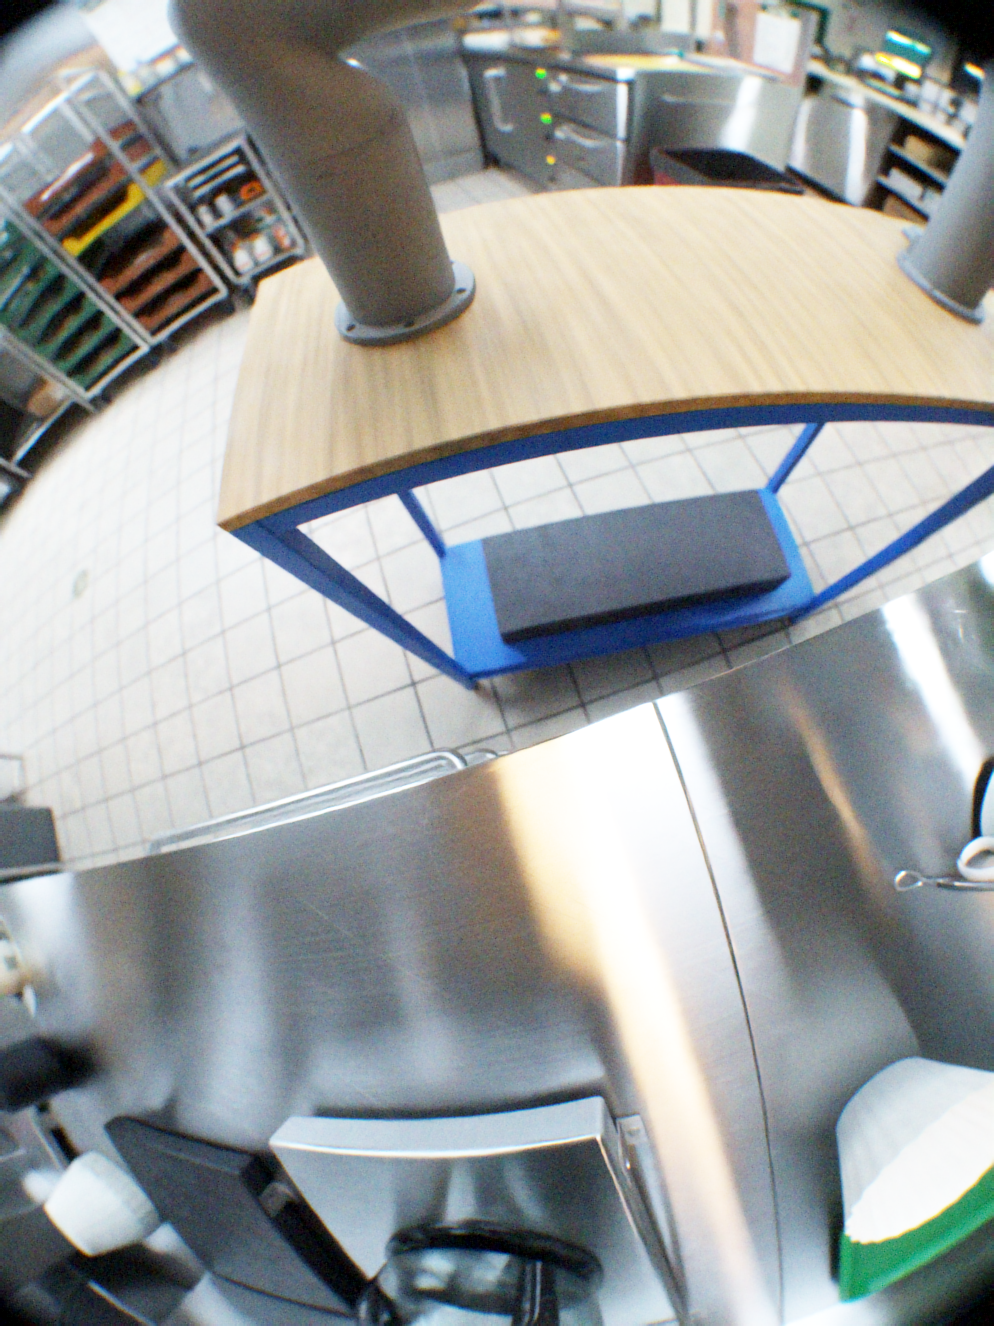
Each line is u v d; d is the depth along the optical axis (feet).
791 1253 0.371
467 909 0.753
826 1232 0.370
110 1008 0.846
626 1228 0.422
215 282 5.109
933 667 0.657
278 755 4.119
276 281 1.144
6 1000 0.948
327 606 4.299
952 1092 0.297
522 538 3.180
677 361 0.799
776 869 0.666
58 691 5.032
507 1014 0.701
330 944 0.782
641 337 0.826
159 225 4.475
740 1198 0.489
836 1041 0.557
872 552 3.420
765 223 0.856
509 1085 0.668
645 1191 0.547
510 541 3.192
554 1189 0.475
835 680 0.702
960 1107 0.331
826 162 3.547
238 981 0.798
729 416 0.846
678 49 1.779
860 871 0.627
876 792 0.648
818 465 3.664
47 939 0.932
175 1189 0.603
